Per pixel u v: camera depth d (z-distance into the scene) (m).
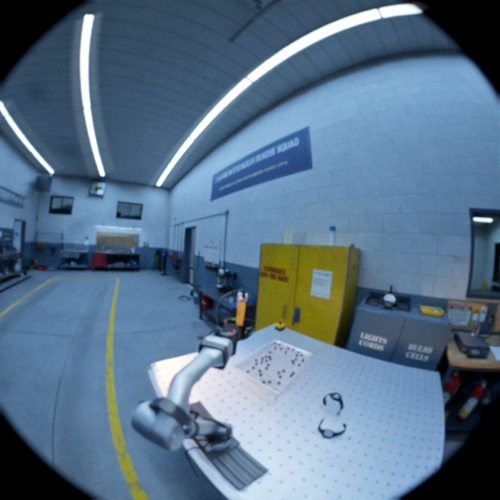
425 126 0.803
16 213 2.236
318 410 0.477
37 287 2.303
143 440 0.556
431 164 0.872
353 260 1.372
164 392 0.547
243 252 3.155
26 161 2.111
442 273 0.849
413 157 1.022
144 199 7.538
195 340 2.352
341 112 1.605
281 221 2.476
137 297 3.806
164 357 1.783
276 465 0.229
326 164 1.882
